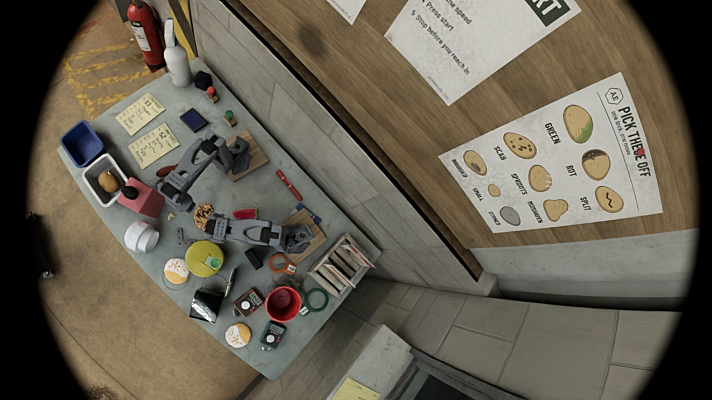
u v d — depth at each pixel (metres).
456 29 0.246
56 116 0.956
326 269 0.769
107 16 1.157
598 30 0.151
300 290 0.765
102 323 0.954
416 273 0.913
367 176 0.645
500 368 0.469
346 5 0.305
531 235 0.395
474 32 0.236
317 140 0.677
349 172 0.692
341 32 0.349
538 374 0.393
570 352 0.376
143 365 1.013
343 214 0.890
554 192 0.309
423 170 0.471
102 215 0.525
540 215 0.353
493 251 0.611
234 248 0.698
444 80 0.308
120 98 1.201
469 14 0.224
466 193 0.436
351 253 0.781
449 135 0.372
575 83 0.201
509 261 0.593
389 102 0.402
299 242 0.722
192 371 1.142
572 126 0.234
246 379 1.273
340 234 0.869
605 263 0.381
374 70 0.370
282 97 0.629
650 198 0.205
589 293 0.465
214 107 0.742
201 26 0.611
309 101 0.566
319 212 0.850
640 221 0.231
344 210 0.923
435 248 0.683
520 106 0.264
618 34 0.139
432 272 0.813
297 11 0.363
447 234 0.648
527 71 0.229
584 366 0.332
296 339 0.724
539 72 0.221
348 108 0.479
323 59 0.418
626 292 0.384
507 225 0.420
